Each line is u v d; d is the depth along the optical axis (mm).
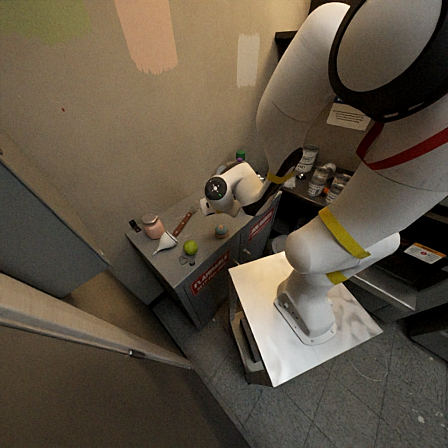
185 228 922
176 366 749
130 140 712
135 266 1088
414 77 142
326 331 525
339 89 180
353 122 1279
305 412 1048
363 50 147
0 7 383
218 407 949
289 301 551
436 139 171
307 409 1056
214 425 608
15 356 161
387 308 1261
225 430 703
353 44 151
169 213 1008
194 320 1101
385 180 223
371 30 138
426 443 960
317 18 208
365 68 152
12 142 334
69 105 535
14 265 224
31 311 199
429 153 184
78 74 517
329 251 312
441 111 167
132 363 376
